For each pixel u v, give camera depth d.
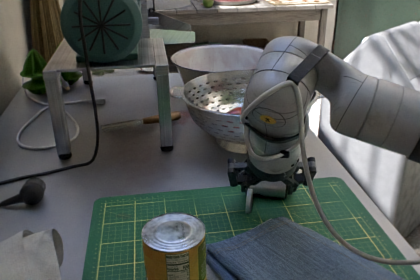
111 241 0.679
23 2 1.497
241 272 0.574
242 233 0.669
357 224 0.711
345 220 0.721
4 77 1.242
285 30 3.723
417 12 3.849
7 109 1.180
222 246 0.624
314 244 0.638
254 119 0.505
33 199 0.763
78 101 1.208
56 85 0.857
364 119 0.457
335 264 0.599
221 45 1.380
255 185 0.764
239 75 1.082
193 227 0.543
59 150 0.914
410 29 1.653
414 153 0.456
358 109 0.456
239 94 1.087
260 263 0.602
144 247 0.524
